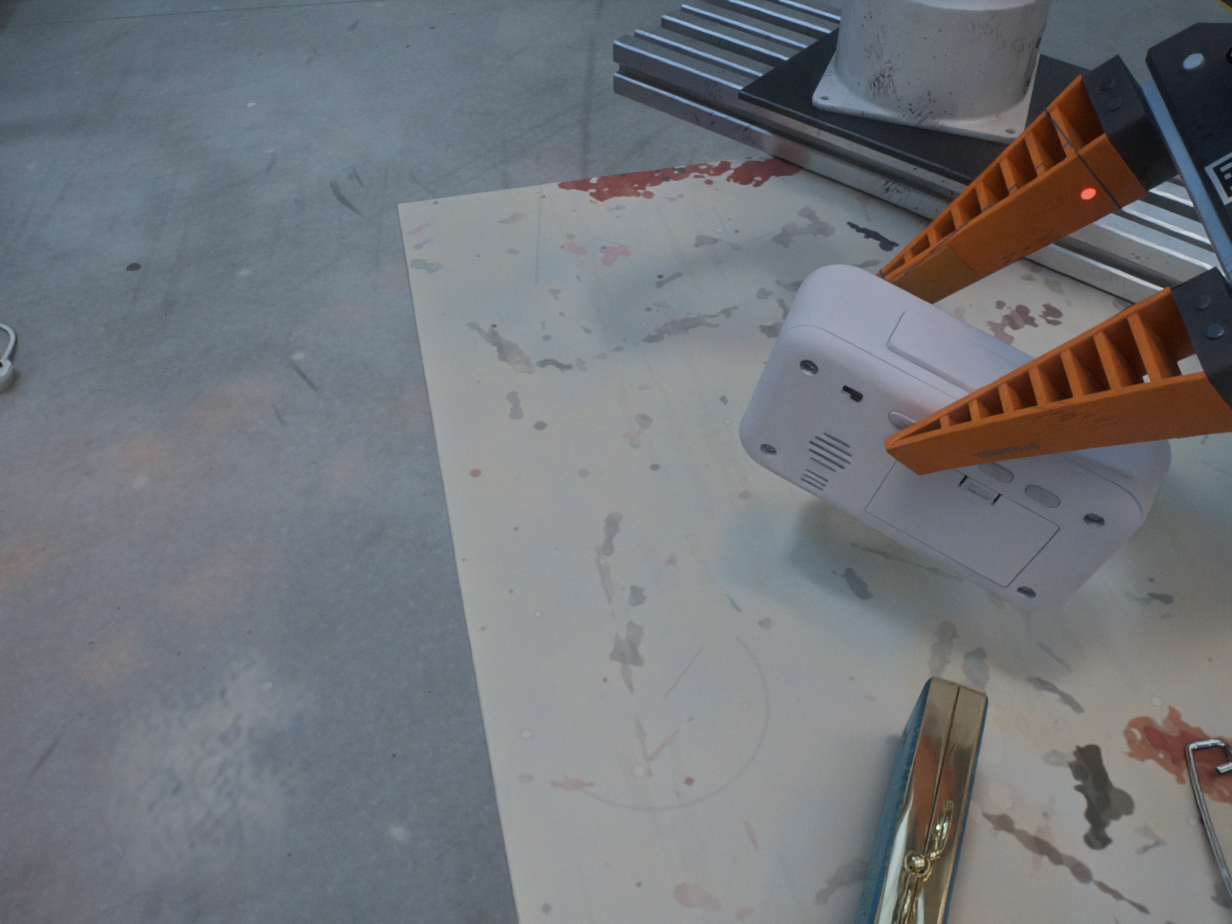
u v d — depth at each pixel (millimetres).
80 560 1399
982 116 644
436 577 1377
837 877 379
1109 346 286
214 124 2187
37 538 1425
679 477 514
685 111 740
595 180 695
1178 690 430
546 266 631
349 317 1744
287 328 1726
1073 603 461
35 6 2617
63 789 1174
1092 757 410
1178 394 267
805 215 666
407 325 1728
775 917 370
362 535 1426
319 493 1478
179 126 2183
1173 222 590
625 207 673
